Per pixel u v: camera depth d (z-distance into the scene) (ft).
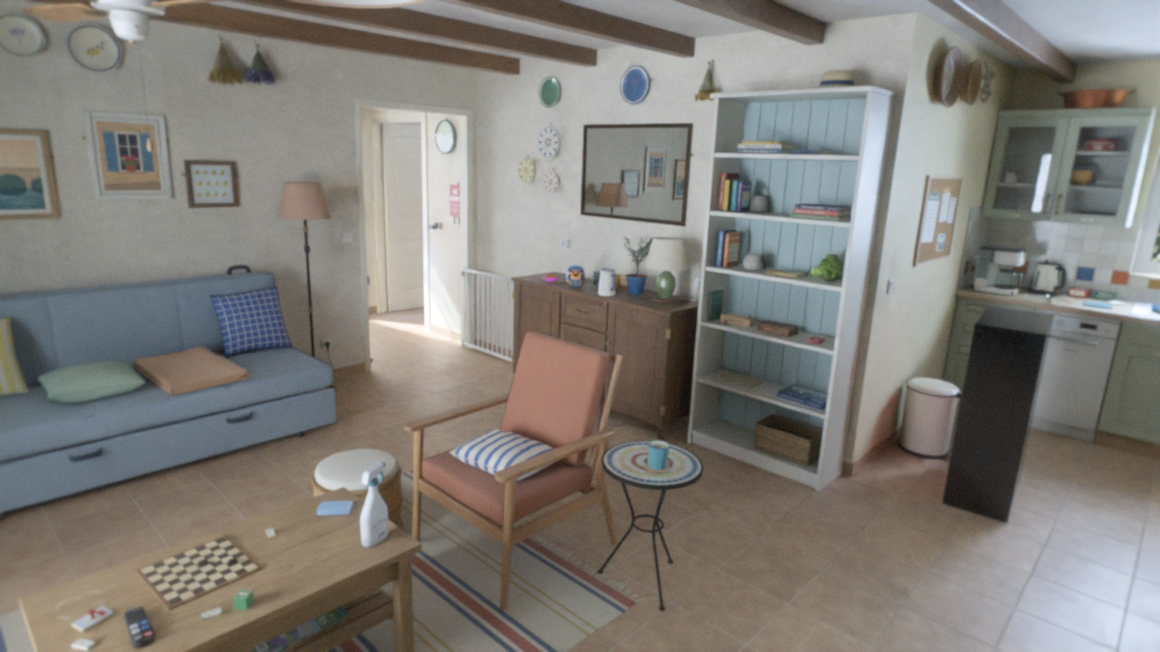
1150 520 11.292
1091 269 15.392
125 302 12.800
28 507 10.472
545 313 15.618
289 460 12.373
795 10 10.818
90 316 12.414
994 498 11.087
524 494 8.604
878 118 10.678
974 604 8.920
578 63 15.019
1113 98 13.953
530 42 13.834
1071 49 13.282
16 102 11.568
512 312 18.034
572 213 16.604
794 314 12.781
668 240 13.456
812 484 12.041
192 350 13.458
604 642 7.972
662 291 13.864
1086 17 10.608
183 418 11.640
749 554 9.888
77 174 12.373
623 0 10.563
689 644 7.989
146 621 5.902
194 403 11.696
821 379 12.592
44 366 11.997
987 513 11.190
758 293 13.251
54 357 12.101
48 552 9.341
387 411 14.898
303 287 15.926
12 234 11.860
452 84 17.866
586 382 9.396
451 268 20.557
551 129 16.576
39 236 12.140
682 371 13.798
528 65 16.922
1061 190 14.719
